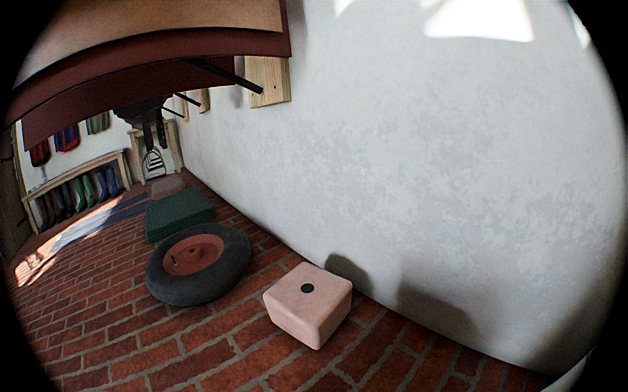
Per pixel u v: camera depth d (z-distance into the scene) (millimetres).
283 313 344
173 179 1562
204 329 386
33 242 558
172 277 438
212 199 1162
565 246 120
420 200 302
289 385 275
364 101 317
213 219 921
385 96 286
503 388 144
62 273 418
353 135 360
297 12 329
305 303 350
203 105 903
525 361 155
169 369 263
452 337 305
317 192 489
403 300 389
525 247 178
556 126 108
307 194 521
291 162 528
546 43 70
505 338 205
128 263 587
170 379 241
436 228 293
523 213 176
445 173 257
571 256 110
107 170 1431
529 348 155
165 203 1019
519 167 168
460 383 207
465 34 154
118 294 431
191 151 1607
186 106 1320
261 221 809
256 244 722
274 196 656
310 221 551
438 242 296
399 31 219
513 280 197
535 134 137
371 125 325
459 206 254
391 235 368
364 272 456
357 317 419
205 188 1374
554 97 96
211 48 242
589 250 81
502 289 214
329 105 374
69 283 386
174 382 238
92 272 492
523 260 182
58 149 922
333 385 272
